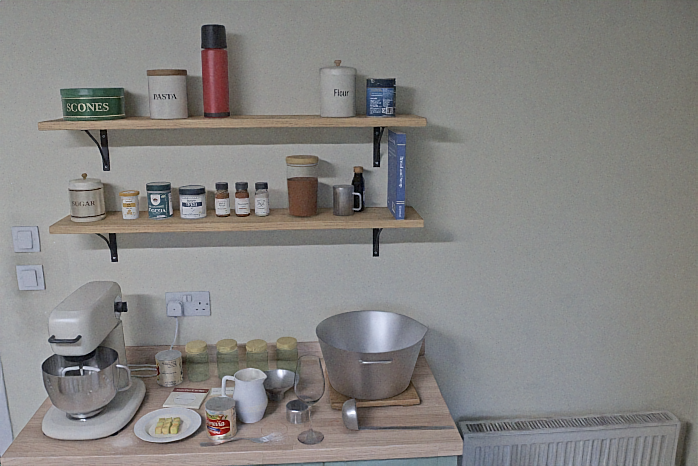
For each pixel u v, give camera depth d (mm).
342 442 1653
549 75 2023
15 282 2044
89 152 1967
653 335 2272
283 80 1963
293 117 1843
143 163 1989
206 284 2096
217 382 1982
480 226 2124
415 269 2141
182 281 2088
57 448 1610
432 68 1990
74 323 1598
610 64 2030
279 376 1930
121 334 1872
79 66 1905
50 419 1683
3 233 2004
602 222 2155
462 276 2160
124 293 2082
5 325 2075
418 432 1699
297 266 2106
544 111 2049
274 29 1926
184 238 2055
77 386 1605
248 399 1718
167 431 1673
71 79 1912
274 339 2160
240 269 2094
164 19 1893
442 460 1682
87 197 1845
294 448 1625
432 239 2121
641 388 2320
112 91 1777
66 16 1868
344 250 2106
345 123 1801
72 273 2053
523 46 1996
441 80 2001
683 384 2332
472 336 2215
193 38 1913
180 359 1968
